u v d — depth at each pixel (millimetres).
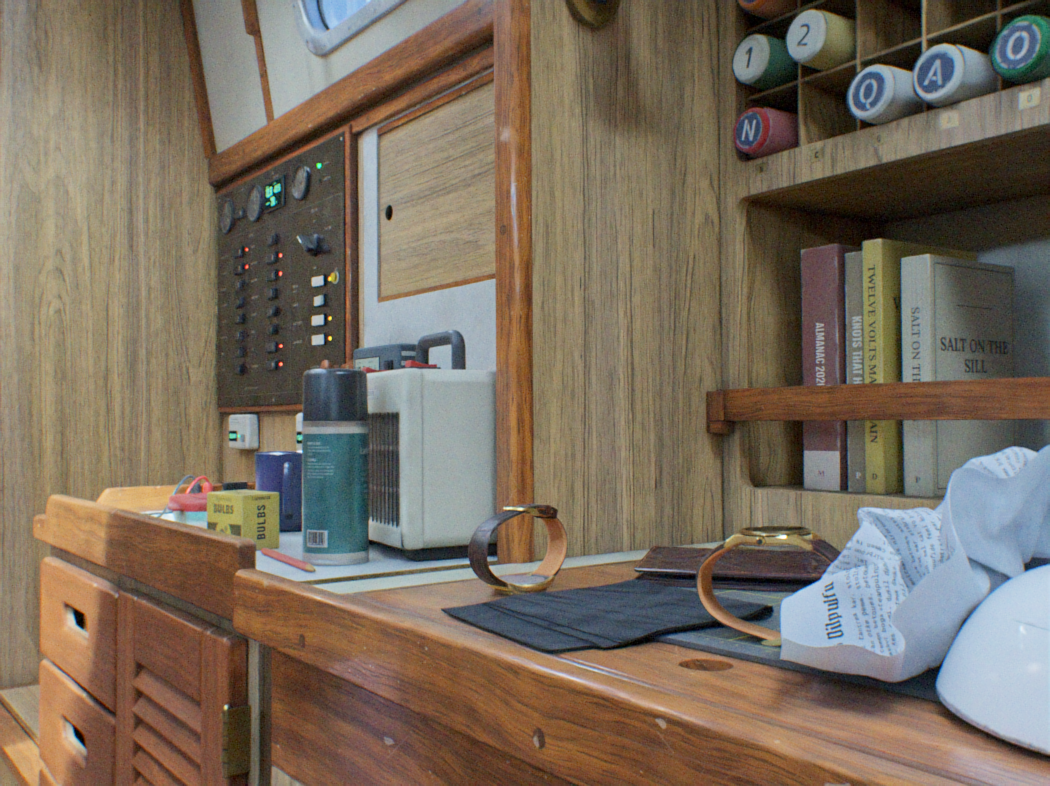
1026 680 388
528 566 870
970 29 860
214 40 2088
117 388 2046
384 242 1603
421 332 1497
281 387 1866
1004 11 827
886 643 480
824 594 498
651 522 988
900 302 948
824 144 945
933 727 414
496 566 872
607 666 517
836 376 975
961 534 478
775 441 1058
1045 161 895
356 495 892
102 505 1118
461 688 493
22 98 1959
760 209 1052
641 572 742
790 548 973
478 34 1333
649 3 1001
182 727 890
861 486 957
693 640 560
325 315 1715
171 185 2118
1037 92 787
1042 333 1029
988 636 416
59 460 1981
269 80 1911
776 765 337
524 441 891
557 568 761
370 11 1575
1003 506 471
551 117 927
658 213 1002
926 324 900
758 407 987
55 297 1983
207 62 2135
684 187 1024
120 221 2057
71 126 2008
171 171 2118
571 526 930
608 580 792
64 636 1222
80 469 2002
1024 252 1045
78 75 2018
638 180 988
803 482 1082
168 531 902
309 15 1760
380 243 1615
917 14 989
